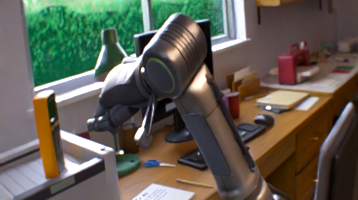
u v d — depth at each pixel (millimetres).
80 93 1451
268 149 1426
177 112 1683
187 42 491
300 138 1699
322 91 2020
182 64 480
